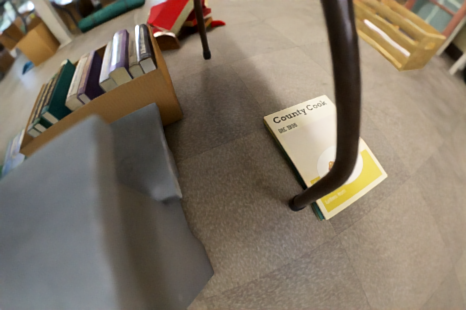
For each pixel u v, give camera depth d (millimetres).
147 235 143
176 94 505
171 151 407
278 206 348
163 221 194
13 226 61
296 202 303
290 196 355
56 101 297
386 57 551
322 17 721
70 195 67
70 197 67
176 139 434
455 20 385
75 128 86
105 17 950
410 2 578
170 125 455
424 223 287
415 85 485
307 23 680
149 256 129
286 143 374
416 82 493
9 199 69
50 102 276
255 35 631
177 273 162
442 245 253
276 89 484
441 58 604
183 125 451
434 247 257
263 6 791
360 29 605
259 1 836
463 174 315
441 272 225
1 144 548
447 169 332
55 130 290
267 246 317
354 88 109
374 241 294
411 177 340
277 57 554
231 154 405
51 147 82
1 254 53
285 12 744
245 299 277
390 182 343
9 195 70
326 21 95
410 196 321
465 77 502
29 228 60
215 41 627
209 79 522
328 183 183
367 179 324
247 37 626
